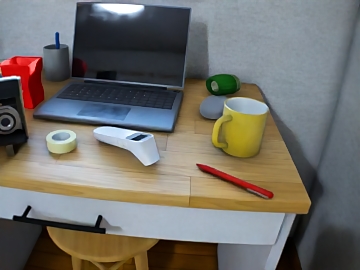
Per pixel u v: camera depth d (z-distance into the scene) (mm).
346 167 901
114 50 823
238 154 586
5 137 546
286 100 1007
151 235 540
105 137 574
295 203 489
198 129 681
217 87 848
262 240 538
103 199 497
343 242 858
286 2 868
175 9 791
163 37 808
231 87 852
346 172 898
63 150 559
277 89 991
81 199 509
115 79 838
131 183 503
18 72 672
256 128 562
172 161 567
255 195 497
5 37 936
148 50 817
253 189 499
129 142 536
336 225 919
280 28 904
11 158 532
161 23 801
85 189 489
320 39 911
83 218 529
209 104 719
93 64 835
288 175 551
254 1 872
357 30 867
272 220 516
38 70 714
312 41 915
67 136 585
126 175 520
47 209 524
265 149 627
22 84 685
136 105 732
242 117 552
